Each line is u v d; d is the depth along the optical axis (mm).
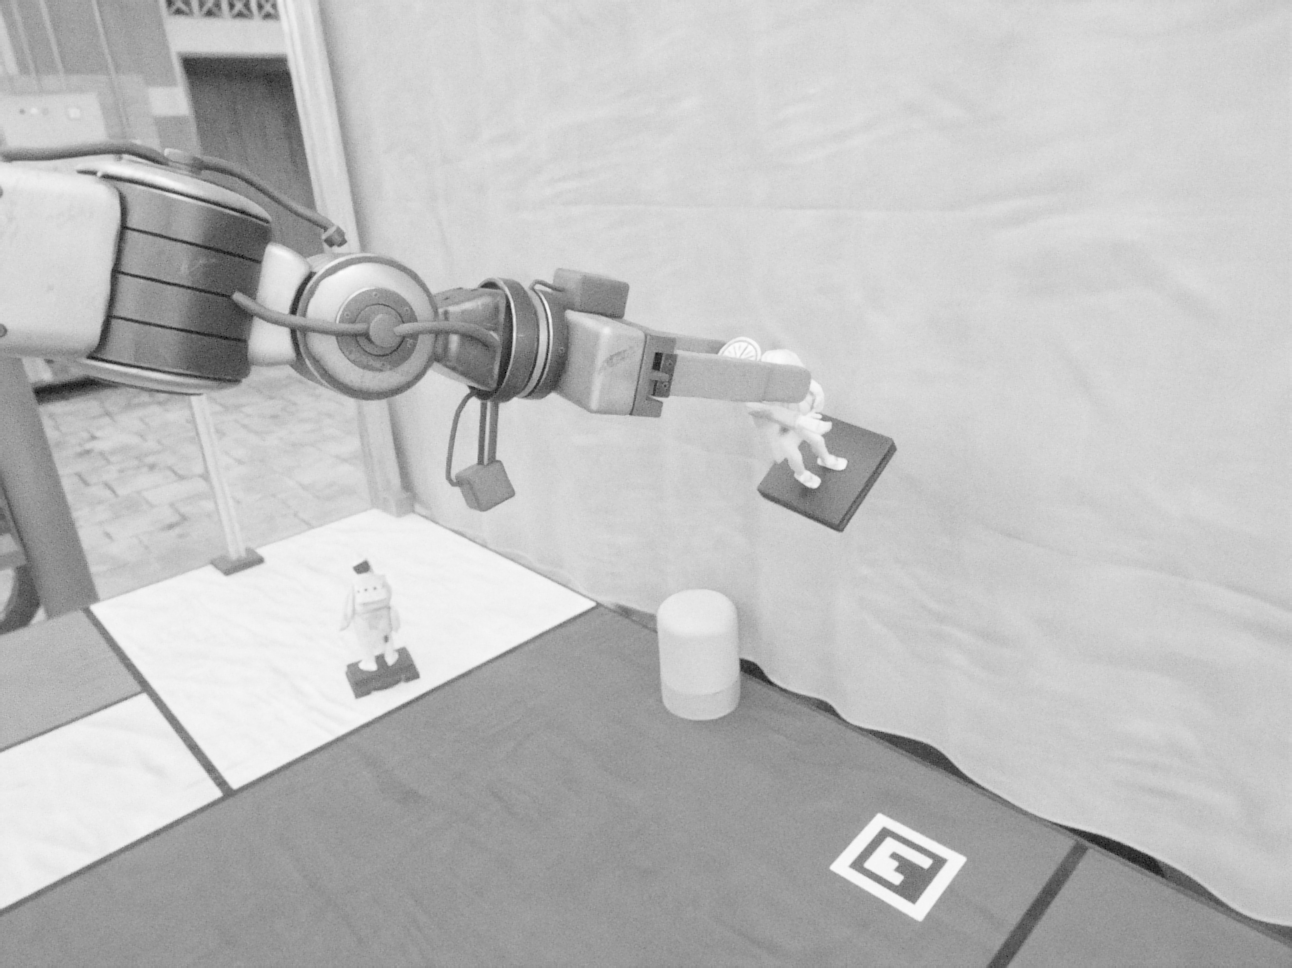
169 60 5853
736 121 786
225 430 4796
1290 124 506
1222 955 618
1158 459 608
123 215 347
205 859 756
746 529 936
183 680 1021
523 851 745
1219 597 610
